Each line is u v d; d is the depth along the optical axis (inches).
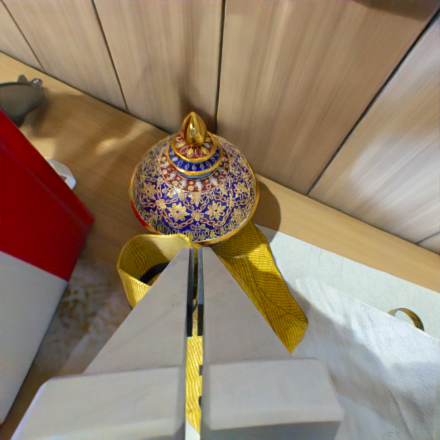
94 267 7.96
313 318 7.74
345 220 9.64
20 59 11.95
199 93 8.64
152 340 2.64
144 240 5.98
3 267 5.18
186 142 5.29
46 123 10.40
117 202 9.07
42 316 6.59
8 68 11.55
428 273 8.96
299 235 9.16
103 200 9.06
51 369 6.72
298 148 8.54
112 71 9.76
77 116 10.74
